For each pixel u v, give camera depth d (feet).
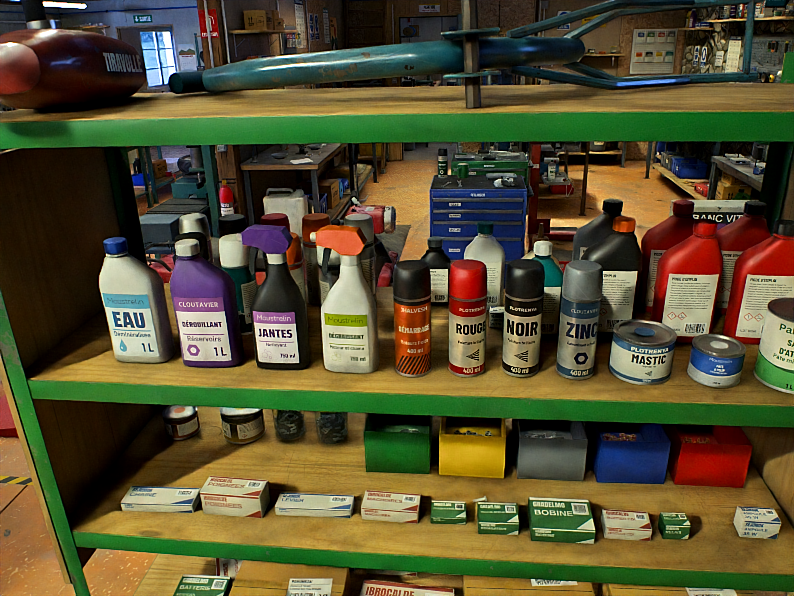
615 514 4.132
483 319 3.581
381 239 20.077
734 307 3.913
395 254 9.919
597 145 29.826
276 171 20.287
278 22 17.733
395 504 4.275
